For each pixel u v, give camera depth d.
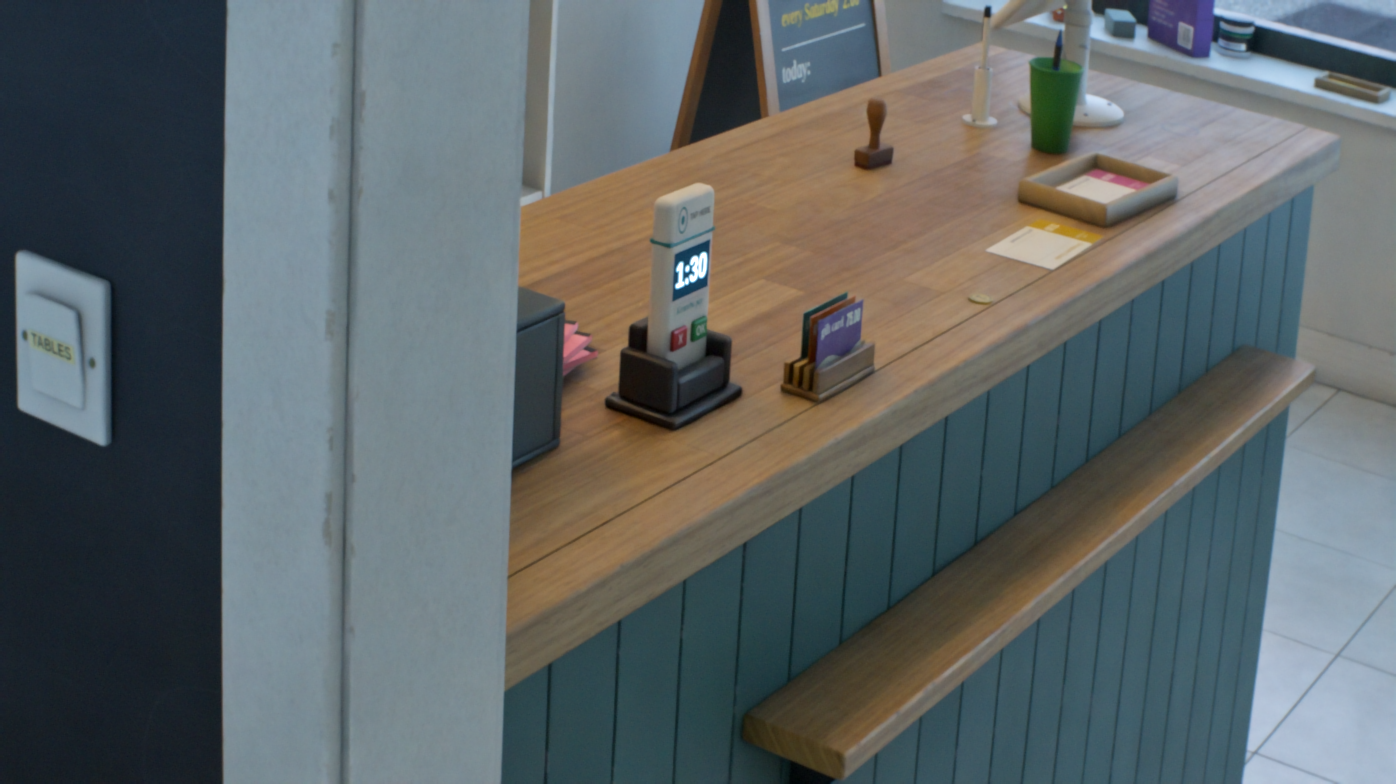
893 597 2.453
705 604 2.128
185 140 1.431
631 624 2.027
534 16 4.529
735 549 2.155
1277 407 3.090
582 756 1.999
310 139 1.349
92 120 1.474
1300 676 4.277
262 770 1.467
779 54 5.149
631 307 2.486
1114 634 3.034
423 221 1.412
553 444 2.137
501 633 1.570
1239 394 3.085
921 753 2.586
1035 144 3.167
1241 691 3.563
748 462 2.147
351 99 1.345
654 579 1.987
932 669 2.331
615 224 2.730
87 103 1.474
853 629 2.388
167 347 1.472
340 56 1.330
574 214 2.751
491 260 1.476
